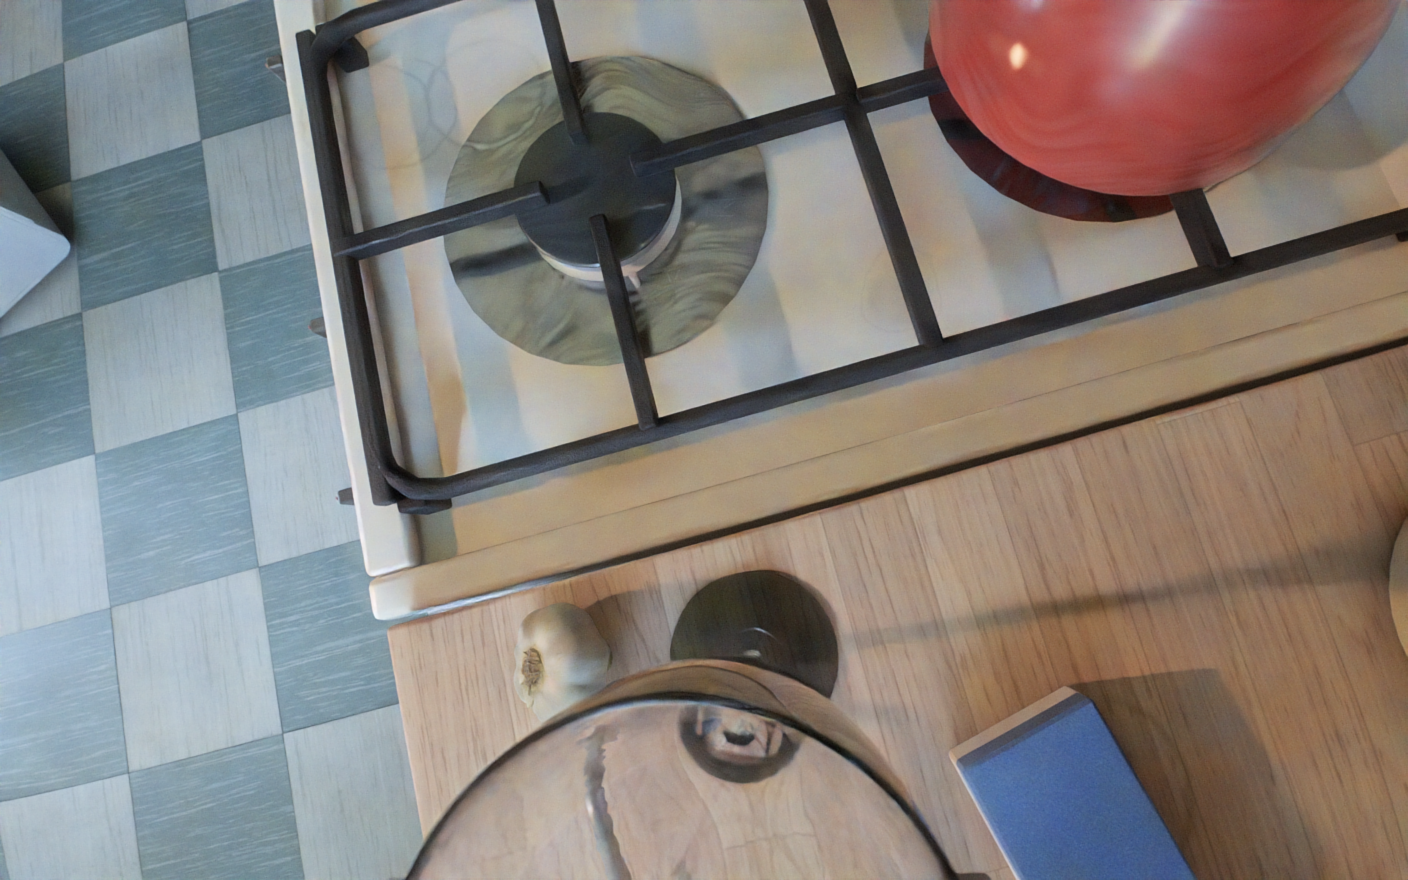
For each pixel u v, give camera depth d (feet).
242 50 4.794
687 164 1.239
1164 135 0.898
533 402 1.190
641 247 1.148
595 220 1.110
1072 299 1.149
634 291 1.206
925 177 1.204
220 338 4.438
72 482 4.352
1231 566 0.969
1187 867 0.835
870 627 0.993
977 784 0.869
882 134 1.224
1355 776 0.911
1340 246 1.030
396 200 1.275
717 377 1.173
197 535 4.228
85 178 4.721
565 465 1.071
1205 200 1.040
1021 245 1.171
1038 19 0.870
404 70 1.320
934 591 0.995
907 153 1.214
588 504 1.154
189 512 4.257
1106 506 0.996
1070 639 0.970
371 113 1.310
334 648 4.049
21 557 4.295
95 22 4.940
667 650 1.010
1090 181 1.018
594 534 1.105
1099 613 0.972
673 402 1.172
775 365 1.169
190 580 4.184
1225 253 1.024
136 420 4.388
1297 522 0.971
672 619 1.017
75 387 4.461
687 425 1.055
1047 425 1.079
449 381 1.208
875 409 1.144
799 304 1.183
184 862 3.909
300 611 4.101
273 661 4.063
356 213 1.248
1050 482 1.007
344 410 1.173
